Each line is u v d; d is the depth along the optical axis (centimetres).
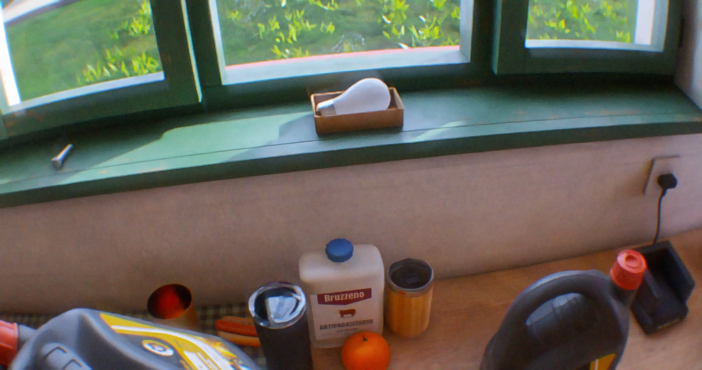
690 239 95.2
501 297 89.1
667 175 83.8
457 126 74.8
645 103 80.1
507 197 84.2
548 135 73.8
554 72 81.2
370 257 75.4
